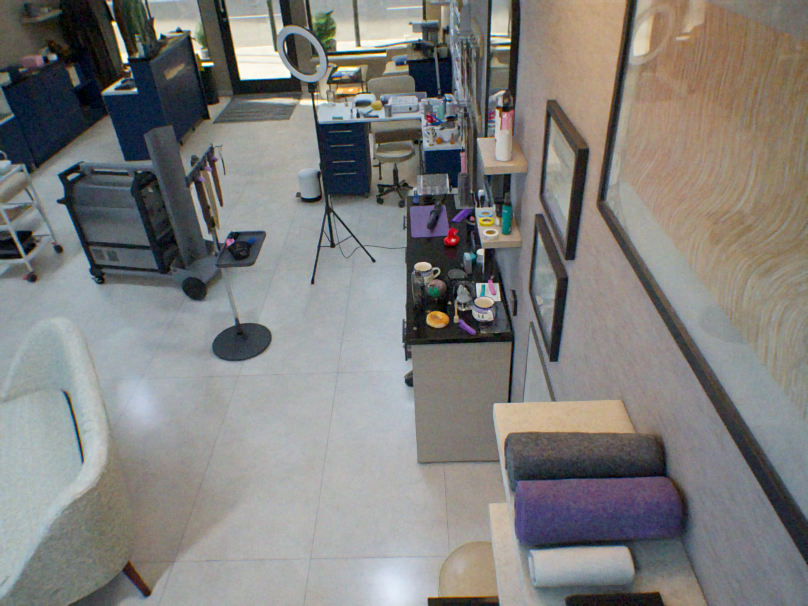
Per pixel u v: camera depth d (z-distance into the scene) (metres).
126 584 2.529
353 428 3.187
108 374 3.666
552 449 0.967
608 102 1.182
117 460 2.277
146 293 4.402
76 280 4.611
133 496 2.902
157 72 6.316
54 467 2.485
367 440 3.112
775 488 0.620
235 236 3.539
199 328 4.007
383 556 2.569
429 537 2.631
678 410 0.906
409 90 5.858
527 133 2.062
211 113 7.999
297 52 8.306
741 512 0.734
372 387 3.440
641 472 0.951
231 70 8.472
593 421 1.121
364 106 5.322
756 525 0.702
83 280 4.605
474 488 2.830
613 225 1.105
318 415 3.280
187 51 7.182
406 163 6.188
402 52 7.986
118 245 4.298
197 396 3.459
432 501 2.783
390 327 3.899
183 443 3.166
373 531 2.671
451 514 2.720
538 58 1.835
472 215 3.218
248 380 3.549
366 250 4.524
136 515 2.811
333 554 2.589
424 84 6.243
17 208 4.600
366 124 5.400
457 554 2.057
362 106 5.325
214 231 3.378
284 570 2.541
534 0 1.864
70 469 2.481
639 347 1.061
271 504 2.819
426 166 4.528
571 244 1.464
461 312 2.633
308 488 2.883
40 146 6.663
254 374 3.591
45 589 2.123
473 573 1.989
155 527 2.751
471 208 3.477
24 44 6.937
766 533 0.681
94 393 2.367
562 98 1.552
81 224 4.266
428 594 2.421
